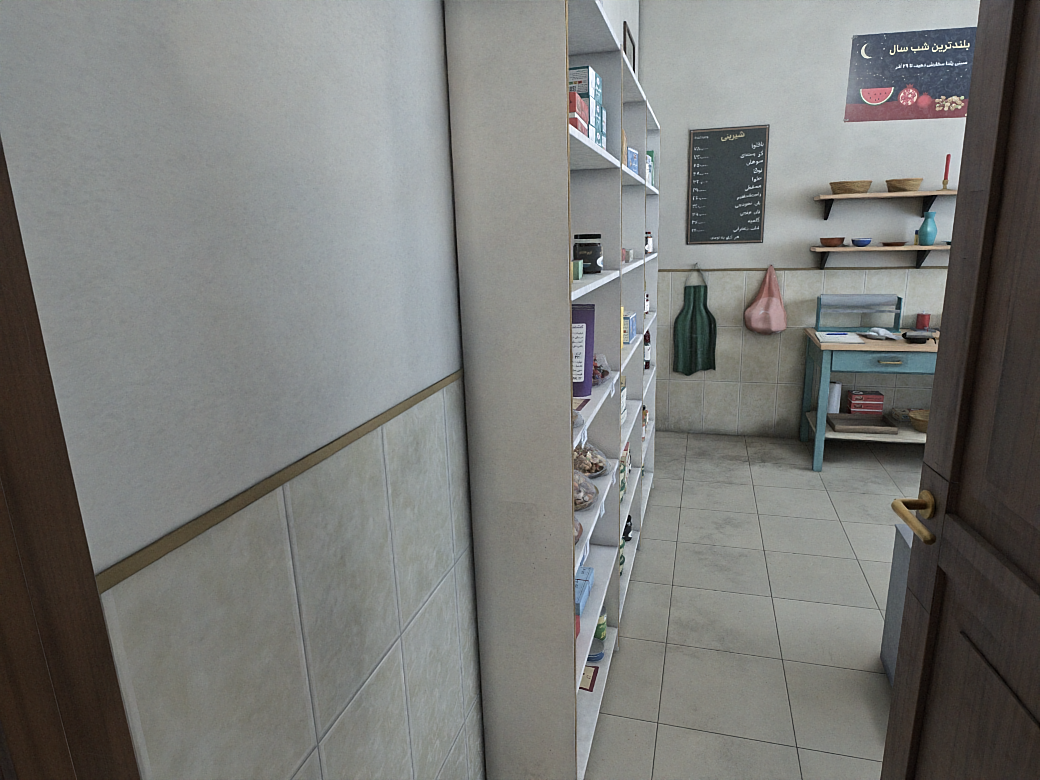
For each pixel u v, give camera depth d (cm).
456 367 129.7
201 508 64.4
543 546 137.1
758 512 332.5
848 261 410.7
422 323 113.3
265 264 72.4
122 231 54.4
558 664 143.4
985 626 87.2
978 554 86.7
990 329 86.8
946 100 375.2
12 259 32.7
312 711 84.6
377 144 95.6
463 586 138.2
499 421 132.9
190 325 62.1
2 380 32.5
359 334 92.8
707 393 456.4
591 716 182.4
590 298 197.8
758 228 419.7
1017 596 77.9
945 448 96.1
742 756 178.8
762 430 451.9
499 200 121.6
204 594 65.2
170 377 60.0
